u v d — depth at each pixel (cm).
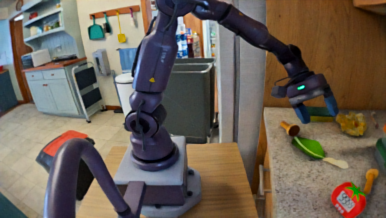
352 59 58.2
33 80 247.0
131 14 209.4
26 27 229.3
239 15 37.6
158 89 41.9
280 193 36.4
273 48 43.4
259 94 77.2
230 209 52.7
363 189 30.0
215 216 50.7
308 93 42.4
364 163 38.1
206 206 54.6
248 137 87.8
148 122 44.0
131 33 226.4
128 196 40.6
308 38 59.7
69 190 12.7
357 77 60.4
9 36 272.7
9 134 223.6
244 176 65.3
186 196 49.1
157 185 45.8
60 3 194.1
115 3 211.9
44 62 249.0
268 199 59.0
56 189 11.8
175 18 36.0
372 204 25.0
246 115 82.9
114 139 212.8
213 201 56.2
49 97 252.5
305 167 42.4
